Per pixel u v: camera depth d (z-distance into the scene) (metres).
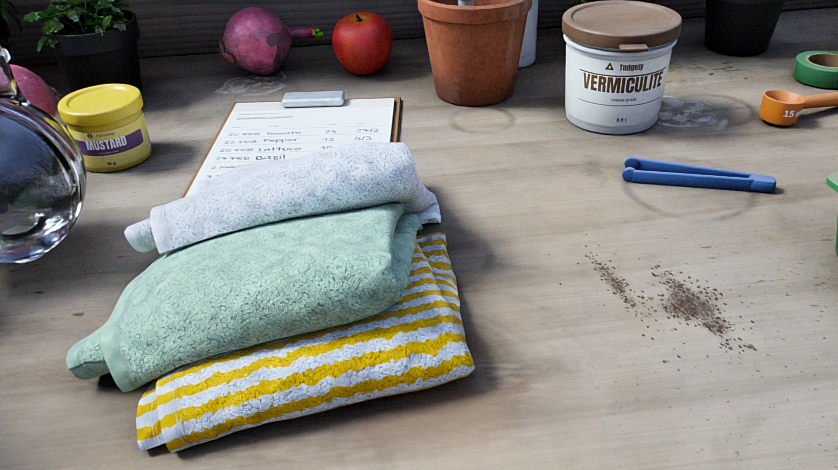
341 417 0.400
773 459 0.367
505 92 0.740
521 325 0.459
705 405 0.398
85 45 0.723
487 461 0.373
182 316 0.394
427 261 0.476
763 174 0.603
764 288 0.480
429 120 0.716
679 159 0.630
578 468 0.367
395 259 0.437
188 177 0.638
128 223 0.578
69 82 0.761
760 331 0.446
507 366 0.429
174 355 0.393
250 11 0.792
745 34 0.806
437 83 0.747
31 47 0.874
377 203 0.476
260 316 0.388
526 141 0.670
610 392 0.409
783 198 0.571
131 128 0.643
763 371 0.418
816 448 0.372
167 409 0.381
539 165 0.631
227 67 0.859
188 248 0.448
